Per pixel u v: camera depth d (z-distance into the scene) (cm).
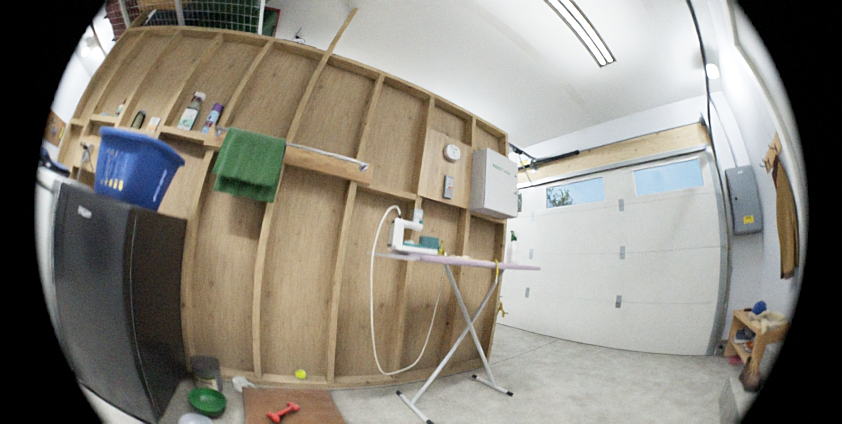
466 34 159.7
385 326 135.0
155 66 60.2
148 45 52.8
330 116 131.0
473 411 95.1
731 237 83.6
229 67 95.8
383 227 142.4
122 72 43.0
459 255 162.7
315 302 116.2
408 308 144.5
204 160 84.5
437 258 91.6
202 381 55.3
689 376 61.3
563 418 76.3
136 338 28.1
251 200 104.4
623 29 99.6
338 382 107.2
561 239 260.3
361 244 134.2
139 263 36.9
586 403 85.2
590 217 231.9
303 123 122.1
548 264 268.1
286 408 61.2
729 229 83.7
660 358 110.0
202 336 78.2
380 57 198.2
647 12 70.1
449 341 148.9
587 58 148.0
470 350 167.0
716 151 100.7
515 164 179.1
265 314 100.8
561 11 89.3
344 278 126.6
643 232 173.1
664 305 134.1
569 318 223.2
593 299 205.6
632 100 173.8
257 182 91.2
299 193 118.7
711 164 105.9
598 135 237.1
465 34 159.9
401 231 102.6
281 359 100.0
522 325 274.4
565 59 159.3
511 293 305.0
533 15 123.7
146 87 61.5
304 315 111.8
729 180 84.6
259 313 92.6
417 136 162.2
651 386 75.9
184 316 69.7
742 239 70.6
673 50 86.2
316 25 151.8
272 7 120.3
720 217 96.0
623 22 93.1
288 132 109.5
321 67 120.5
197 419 34.8
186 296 72.6
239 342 89.6
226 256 94.2
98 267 20.8
